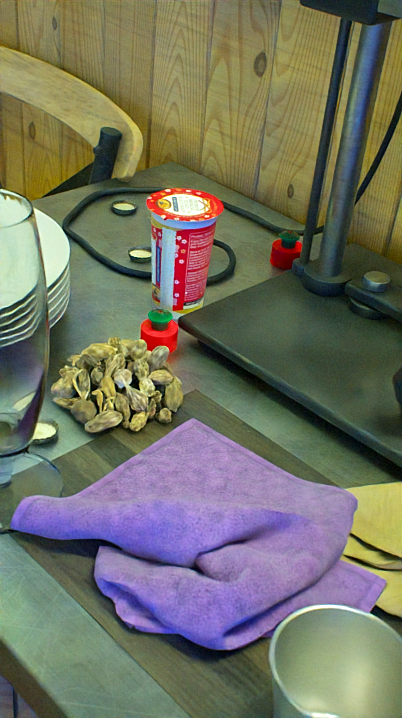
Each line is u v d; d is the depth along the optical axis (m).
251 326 0.829
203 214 0.819
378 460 0.722
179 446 0.709
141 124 1.235
